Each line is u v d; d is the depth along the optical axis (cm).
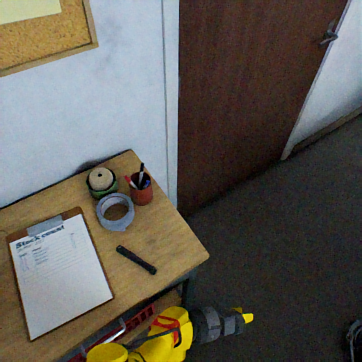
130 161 114.9
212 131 147.2
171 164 142.7
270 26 119.6
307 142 234.7
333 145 241.2
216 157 167.7
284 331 162.0
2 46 68.2
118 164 113.8
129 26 84.7
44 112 87.4
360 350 141.8
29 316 82.5
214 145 157.5
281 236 193.6
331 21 141.4
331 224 200.4
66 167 107.1
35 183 103.7
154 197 106.5
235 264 181.5
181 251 95.7
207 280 175.2
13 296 85.5
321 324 164.9
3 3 62.9
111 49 86.2
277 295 172.5
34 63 74.2
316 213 204.6
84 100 92.6
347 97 222.4
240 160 188.8
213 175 181.0
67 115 92.7
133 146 120.4
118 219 96.0
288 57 141.9
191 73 111.8
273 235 193.7
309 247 190.3
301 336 161.0
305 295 173.3
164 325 78.1
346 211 206.8
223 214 200.4
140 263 90.9
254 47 122.7
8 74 72.4
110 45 85.2
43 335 80.2
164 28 90.2
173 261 93.7
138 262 91.1
